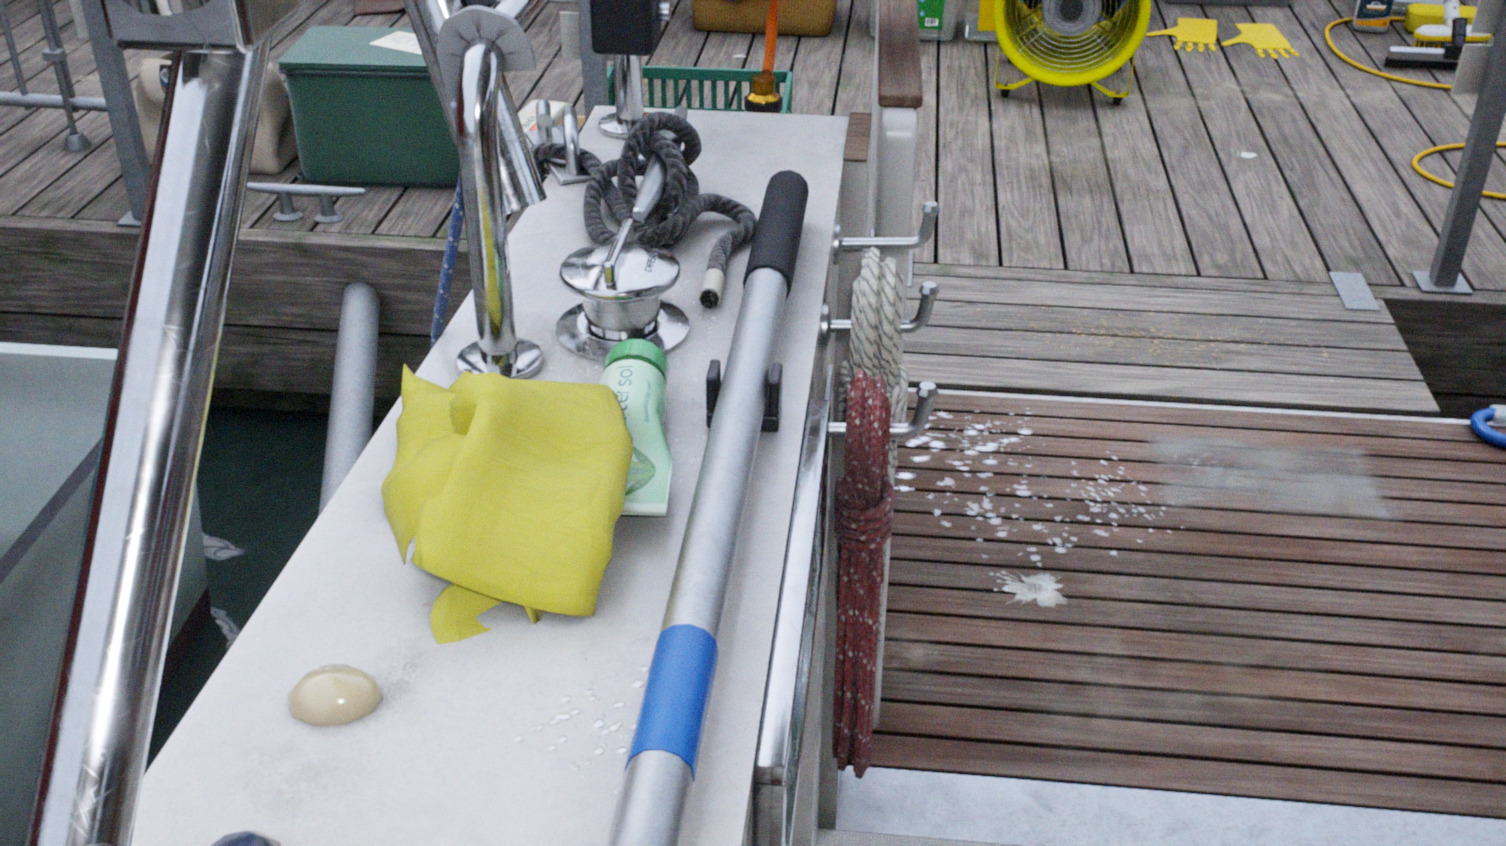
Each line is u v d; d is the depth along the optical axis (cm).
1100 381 252.7
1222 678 190.1
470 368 95.0
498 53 87.7
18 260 306.4
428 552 73.3
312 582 77.5
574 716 69.2
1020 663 192.2
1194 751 179.2
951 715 184.1
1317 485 226.5
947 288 281.3
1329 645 195.6
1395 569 210.2
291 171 326.9
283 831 63.3
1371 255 293.9
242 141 41.2
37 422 251.6
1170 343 263.8
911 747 179.4
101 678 37.5
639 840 57.8
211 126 40.6
